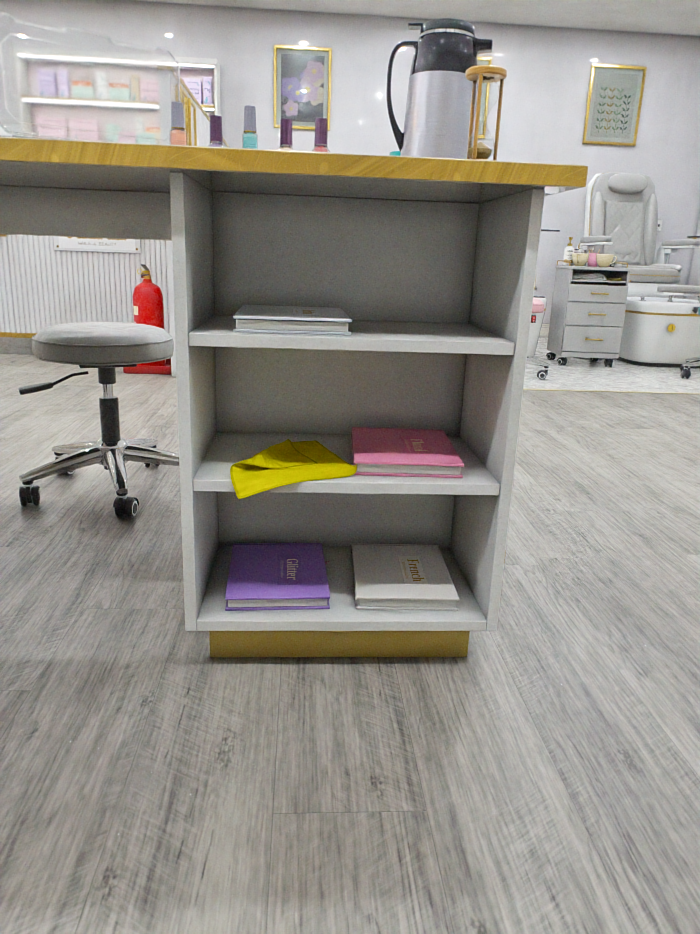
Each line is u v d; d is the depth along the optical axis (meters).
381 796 0.877
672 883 0.769
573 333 4.488
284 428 1.303
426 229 1.216
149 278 3.698
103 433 1.858
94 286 4.145
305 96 5.608
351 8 5.336
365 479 1.053
